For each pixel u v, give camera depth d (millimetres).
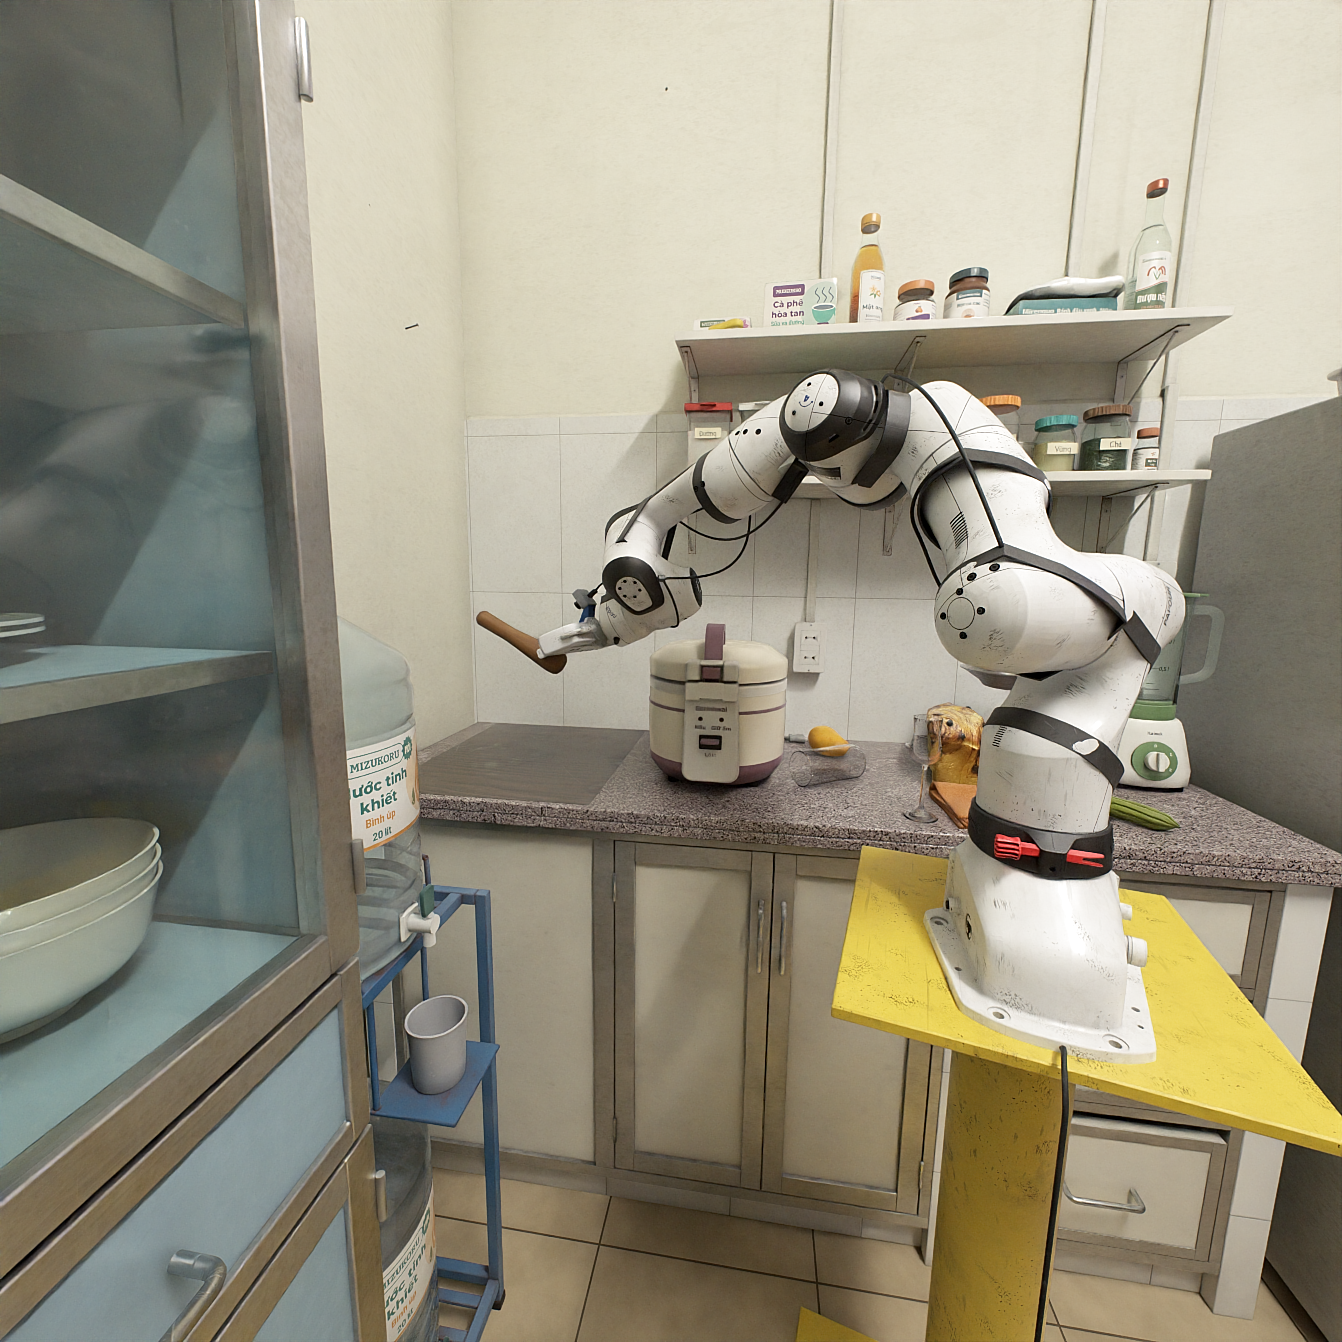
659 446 1477
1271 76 1209
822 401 654
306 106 990
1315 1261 982
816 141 1343
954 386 641
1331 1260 956
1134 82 1243
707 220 1399
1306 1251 998
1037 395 1352
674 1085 1124
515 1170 1229
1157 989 533
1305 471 1050
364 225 1140
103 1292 313
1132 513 1249
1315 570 1024
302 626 429
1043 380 1346
